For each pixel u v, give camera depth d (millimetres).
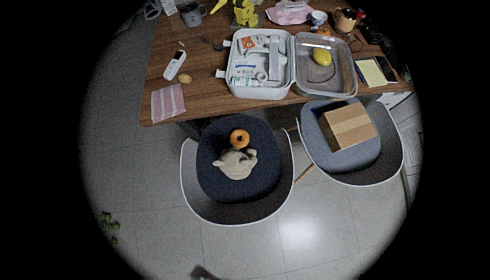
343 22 601
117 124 1437
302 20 677
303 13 656
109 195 1230
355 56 625
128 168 1296
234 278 1013
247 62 573
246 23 687
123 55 1741
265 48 523
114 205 1202
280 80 555
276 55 527
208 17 747
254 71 568
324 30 608
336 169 724
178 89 602
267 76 563
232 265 1042
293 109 1374
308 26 690
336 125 693
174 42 705
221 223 559
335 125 694
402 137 1064
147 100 612
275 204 618
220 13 751
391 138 703
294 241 1070
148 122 581
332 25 689
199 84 618
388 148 706
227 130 811
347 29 621
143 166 1294
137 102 1496
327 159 740
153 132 1384
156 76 647
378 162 709
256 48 525
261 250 1064
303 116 813
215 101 590
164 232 1128
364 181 606
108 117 1471
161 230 1133
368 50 635
